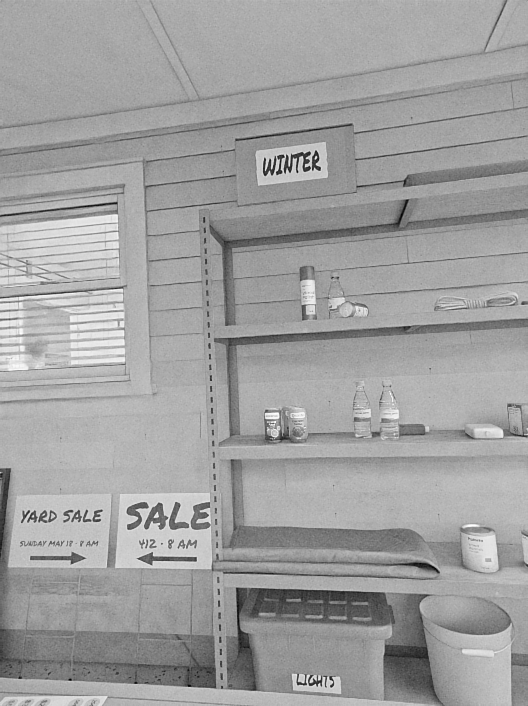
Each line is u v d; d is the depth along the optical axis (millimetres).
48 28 1630
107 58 1779
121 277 2105
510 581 1419
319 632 1489
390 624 1487
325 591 1741
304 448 1532
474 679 1437
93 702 641
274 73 1902
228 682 1660
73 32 1650
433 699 1536
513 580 1425
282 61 1835
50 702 648
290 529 1825
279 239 1940
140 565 1926
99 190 2137
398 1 1582
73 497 2049
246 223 1771
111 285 2111
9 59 1771
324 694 1513
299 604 1638
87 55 1761
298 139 1606
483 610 1645
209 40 1709
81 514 2024
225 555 1559
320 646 1510
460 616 1683
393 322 1507
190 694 647
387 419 1565
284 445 1551
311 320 1556
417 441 1507
